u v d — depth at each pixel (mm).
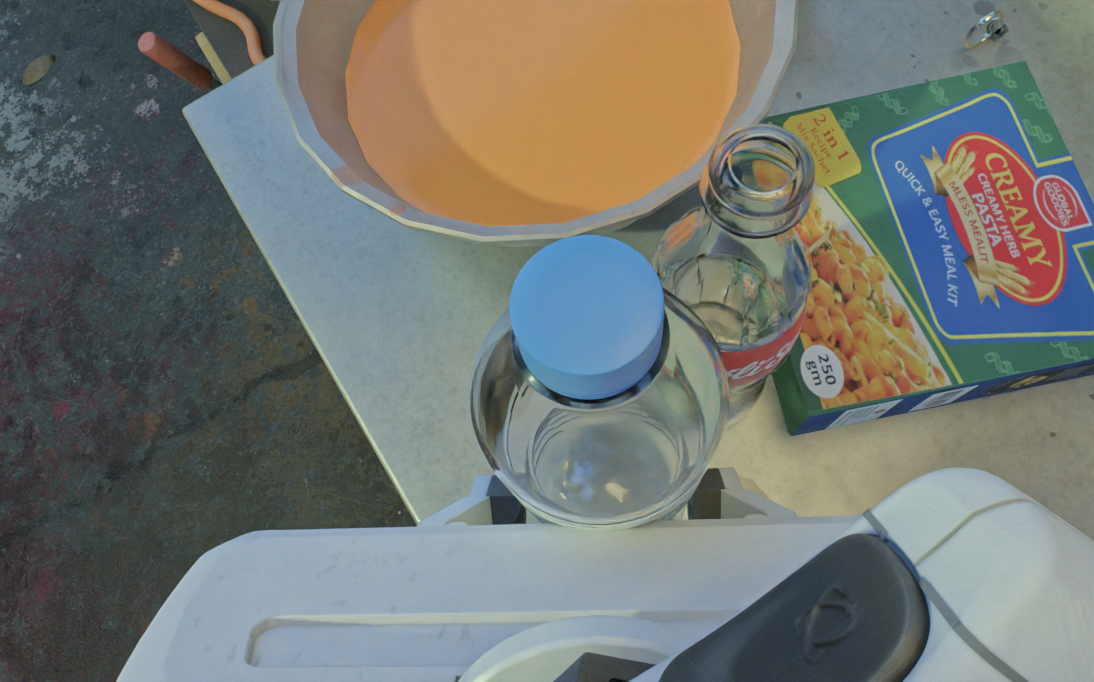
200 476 1248
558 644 129
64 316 1369
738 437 320
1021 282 289
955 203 302
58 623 1200
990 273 292
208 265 1368
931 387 281
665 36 324
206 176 1427
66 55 1557
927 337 287
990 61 361
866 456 312
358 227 371
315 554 185
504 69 328
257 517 1217
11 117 1523
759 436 320
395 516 1193
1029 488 302
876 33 373
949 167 307
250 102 401
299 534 195
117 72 1528
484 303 352
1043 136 307
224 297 1345
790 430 314
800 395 287
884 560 70
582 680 81
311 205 378
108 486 1261
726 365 228
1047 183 300
